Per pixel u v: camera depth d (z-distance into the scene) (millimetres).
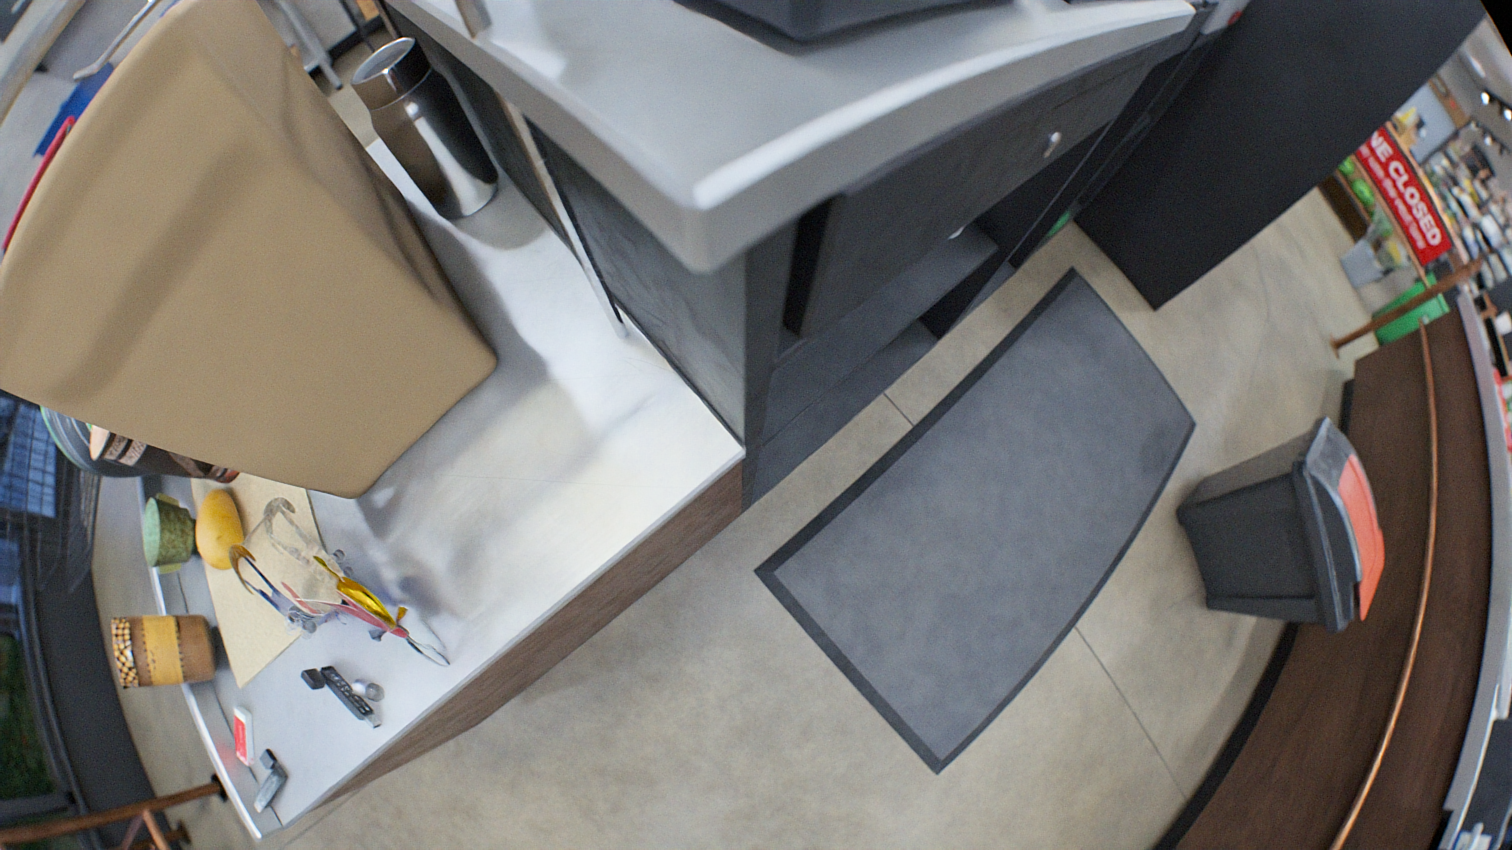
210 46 62
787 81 96
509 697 685
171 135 65
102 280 67
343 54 1516
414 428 328
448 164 330
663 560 577
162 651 209
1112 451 941
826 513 923
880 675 842
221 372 156
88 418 84
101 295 70
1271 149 456
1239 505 689
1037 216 505
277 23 1037
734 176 90
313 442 248
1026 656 840
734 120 92
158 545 248
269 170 115
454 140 317
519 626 312
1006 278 923
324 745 279
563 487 336
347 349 225
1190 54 452
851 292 215
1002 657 842
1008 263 933
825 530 909
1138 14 134
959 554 894
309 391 219
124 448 183
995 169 204
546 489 336
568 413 349
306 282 172
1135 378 986
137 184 63
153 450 215
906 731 816
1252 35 318
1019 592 873
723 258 112
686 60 99
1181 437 948
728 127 92
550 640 467
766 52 100
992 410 965
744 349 192
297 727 281
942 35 105
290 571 313
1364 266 1025
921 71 99
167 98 53
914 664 845
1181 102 587
